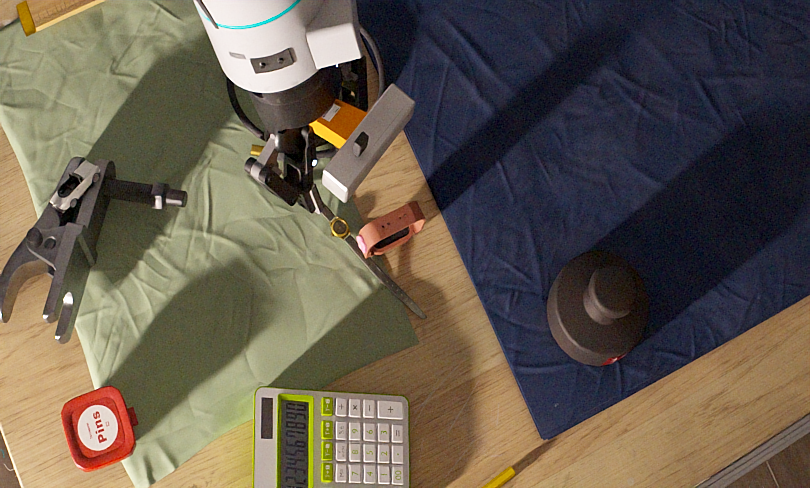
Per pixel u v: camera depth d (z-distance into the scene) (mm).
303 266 1135
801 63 1298
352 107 944
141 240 1115
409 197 1175
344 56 862
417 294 1148
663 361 1163
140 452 1057
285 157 999
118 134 1142
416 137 1187
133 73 1163
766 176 1246
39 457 1039
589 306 1123
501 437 1121
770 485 2091
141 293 1100
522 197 1188
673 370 1164
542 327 1152
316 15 849
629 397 1154
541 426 1123
